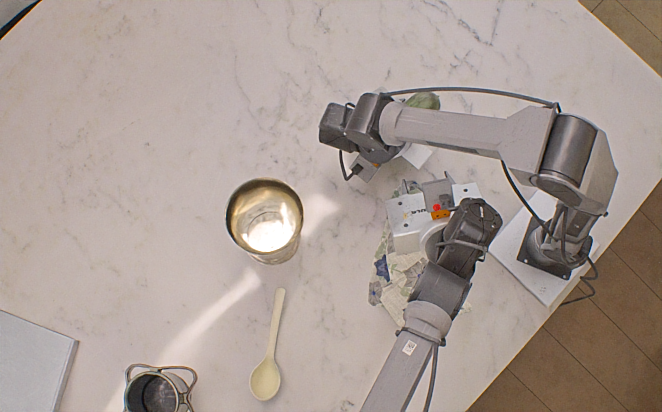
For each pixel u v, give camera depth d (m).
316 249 1.225
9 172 1.244
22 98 1.272
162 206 1.235
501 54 1.301
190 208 1.236
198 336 1.193
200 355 1.186
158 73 1.284
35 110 1.268
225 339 1.192
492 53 1.301
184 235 1.226
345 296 1.210
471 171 1.256
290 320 1.201
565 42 1.309
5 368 1.170
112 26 1.302
